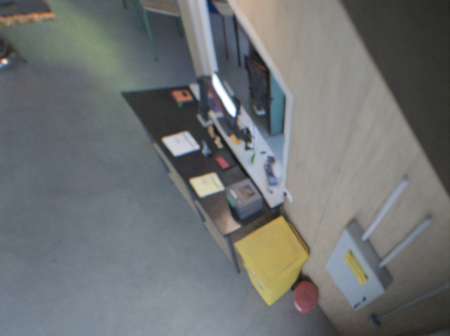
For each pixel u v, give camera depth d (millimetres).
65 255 1823
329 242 1893
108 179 2092
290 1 990
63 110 2033
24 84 1932
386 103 913
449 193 961
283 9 1035
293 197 1918
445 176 979
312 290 2611
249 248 1860
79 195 1955
